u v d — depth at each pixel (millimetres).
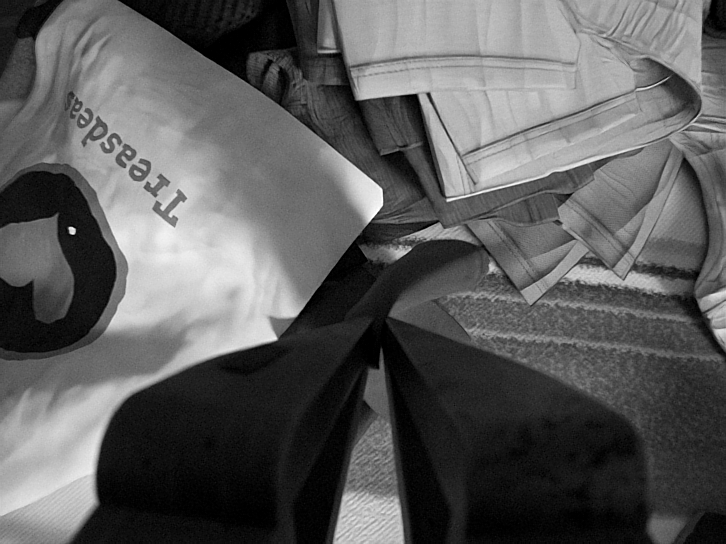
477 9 217
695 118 253
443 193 232
